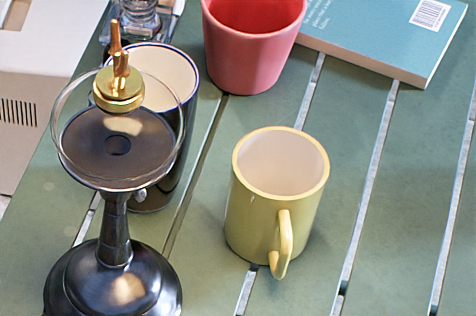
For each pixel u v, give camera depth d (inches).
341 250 39.75
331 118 43.43
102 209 40.89
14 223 40.53
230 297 38.61
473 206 40.87
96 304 36.77
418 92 44.21
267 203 36.35
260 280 39.02
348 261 75.91
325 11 45.99
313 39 45.23
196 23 46.58
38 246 39.93
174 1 44.30
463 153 81.29
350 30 45.33
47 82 68.47
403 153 42.37
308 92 84.89
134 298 36.81
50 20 70.35
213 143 42.72
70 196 41.25
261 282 38.97
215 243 39.96
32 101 70.25
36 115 71.28
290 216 36.85
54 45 68.99
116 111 29.91
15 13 73.22
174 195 41.25
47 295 38.43
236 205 37.67
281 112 43.63
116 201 33.44
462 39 45.94
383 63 44.32
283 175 39.59
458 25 46.29
